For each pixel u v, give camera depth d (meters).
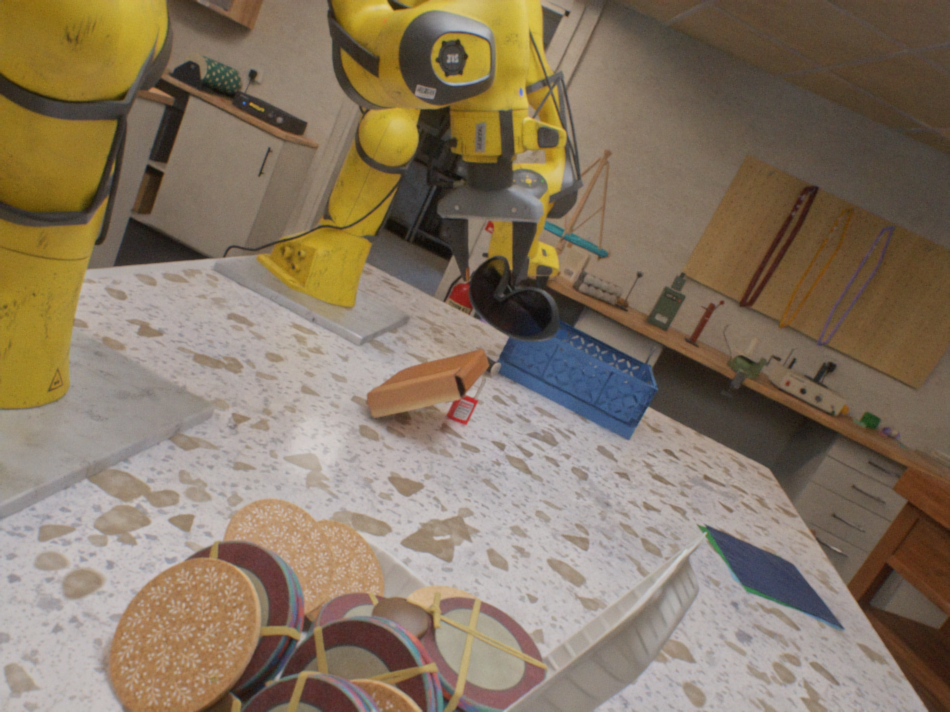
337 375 1.088
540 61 1.188
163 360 0.872
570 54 3.788
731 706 0.731
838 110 3.593
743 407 3.872
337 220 1.334
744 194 3.725
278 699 0.396
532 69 1.196
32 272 0.587
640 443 1.517
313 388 1.000
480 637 0.513
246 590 0.456
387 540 0.727
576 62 3.772
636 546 1.000
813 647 0.955
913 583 2.316
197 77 3.777
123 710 0.426
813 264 3.725
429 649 0.483
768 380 3.643
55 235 0.585
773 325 3.849
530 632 0.691
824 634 1.013
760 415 3.863
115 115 0.544
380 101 0.756
